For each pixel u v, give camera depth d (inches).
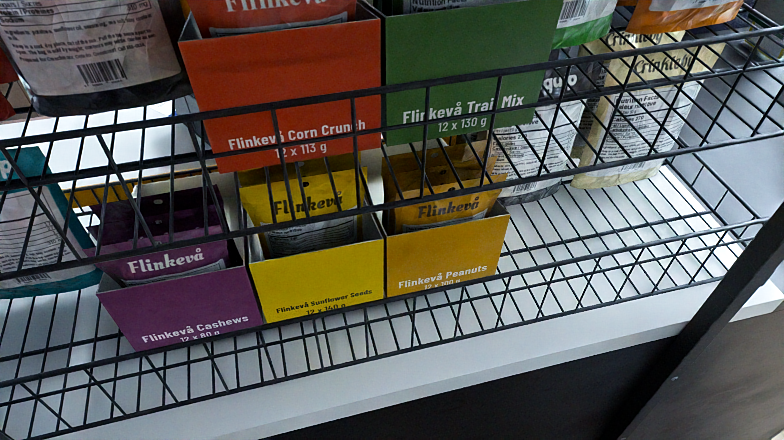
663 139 29.00
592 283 28.29
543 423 32.81
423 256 24.17
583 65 25.17
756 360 34.20
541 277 28.54
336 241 24.55
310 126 17.47
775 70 41.95
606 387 30.95
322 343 25.86
